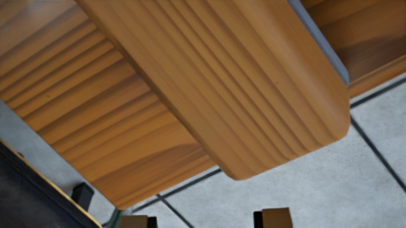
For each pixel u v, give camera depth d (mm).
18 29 297
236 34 240
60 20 292
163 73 253
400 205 1430
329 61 276
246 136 265
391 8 271
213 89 255
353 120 1319
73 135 328
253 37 240
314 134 261
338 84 268
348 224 1477
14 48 303
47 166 1478
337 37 282
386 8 272
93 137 327
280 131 262
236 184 1446
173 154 327
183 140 322
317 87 252
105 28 245
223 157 273
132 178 339
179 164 331
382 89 1272
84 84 310
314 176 1410
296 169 1405
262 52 243
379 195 1420
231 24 238
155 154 329
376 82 292
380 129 1324
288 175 1416
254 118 260
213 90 255
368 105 1296
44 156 1462
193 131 268
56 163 1470
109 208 1529
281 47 242
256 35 239
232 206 1484
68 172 1481
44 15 291
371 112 1304
